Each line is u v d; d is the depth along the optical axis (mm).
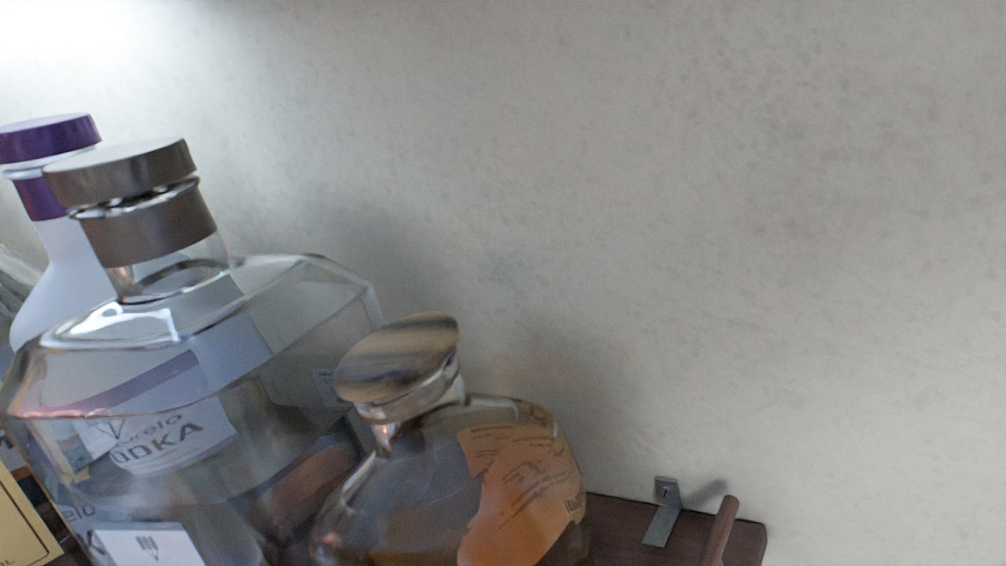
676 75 251
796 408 297
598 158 274
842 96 237
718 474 325
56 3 321
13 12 332
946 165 237
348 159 310
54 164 225
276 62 299
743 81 245
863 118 238
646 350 307
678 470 332
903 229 251
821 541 324
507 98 275
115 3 311
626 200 278
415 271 327
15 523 292
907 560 314
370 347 230
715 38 241
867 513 310
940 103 229
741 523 329
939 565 310
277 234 343
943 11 217
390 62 283
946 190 240
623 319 304
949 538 302
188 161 249
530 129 277
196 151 335
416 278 329
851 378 283
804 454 306
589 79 261
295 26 289
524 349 328
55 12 324
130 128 342
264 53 299
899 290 261
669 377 310
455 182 299
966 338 261
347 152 309
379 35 279
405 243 321
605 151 272
